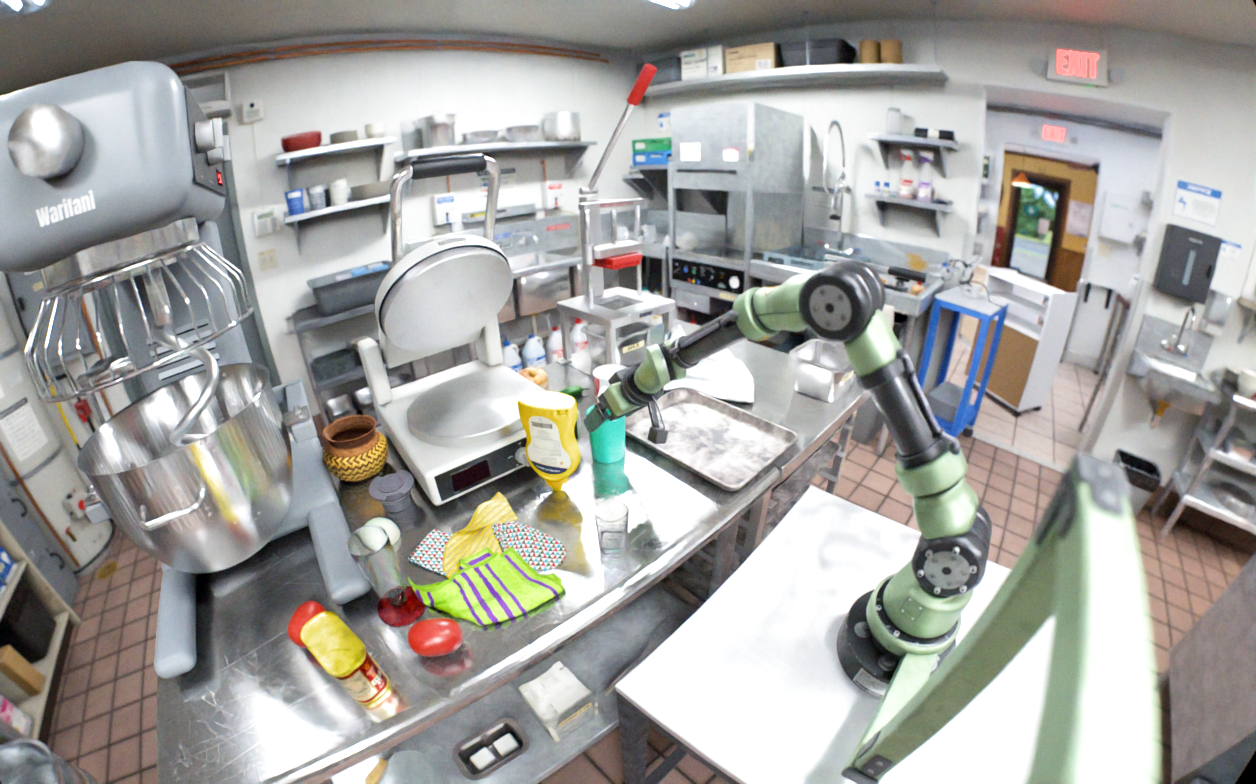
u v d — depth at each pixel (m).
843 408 1.026
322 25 1.650
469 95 2.548
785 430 0.913
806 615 0.573
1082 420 2.131
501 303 0.911
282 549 0.629
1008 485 1.855
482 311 0.894
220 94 1.467
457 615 0.542
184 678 0.366
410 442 0.787
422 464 0.726
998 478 1.921
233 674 0.397
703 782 0.910
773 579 0.644
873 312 0.397
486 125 2.712
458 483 0.742
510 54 2.604
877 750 0.272
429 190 2.625
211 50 1.406
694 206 3.520
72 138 0.181
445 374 1.057
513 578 0.598
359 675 0.392
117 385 1.583
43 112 0.151
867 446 2.331
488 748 0.806
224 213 1.871
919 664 0.389
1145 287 1.296
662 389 0.757
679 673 0.510
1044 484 1.801
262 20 1.350
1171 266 1.108
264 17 1.330
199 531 0.383
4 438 0.887
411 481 0.757
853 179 2.468
